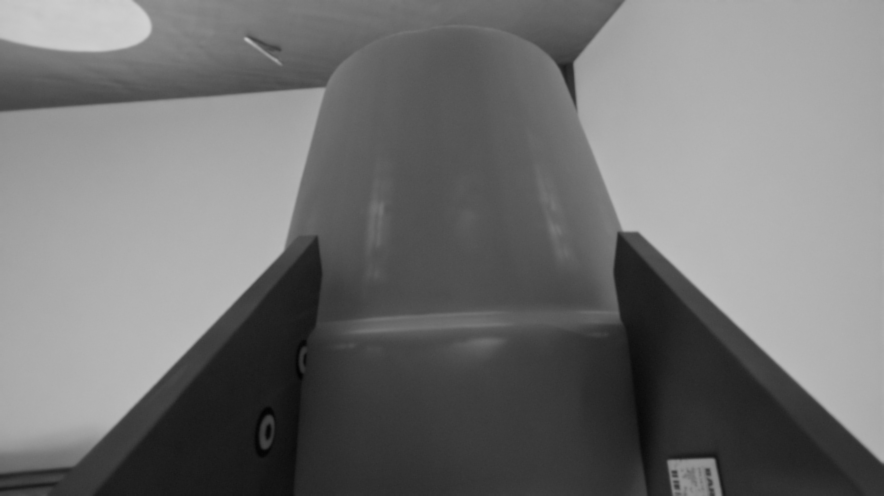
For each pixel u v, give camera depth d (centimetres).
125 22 56.2
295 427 9.7
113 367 82.4
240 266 82.9
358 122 13.4
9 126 81.3
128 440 5.1
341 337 10.0
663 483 8.4
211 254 82.7
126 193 82.1
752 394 5.8
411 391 9.2
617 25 64.0
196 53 65.7
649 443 9.0
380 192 12.0
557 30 68.3
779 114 37.7
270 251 83.0
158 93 79.0
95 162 81.8
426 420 9.0
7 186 81.4
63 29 56.5
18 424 82.1
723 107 44.2
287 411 9.3
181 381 6.0
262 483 8.1
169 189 82.3
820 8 33.2
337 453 9.3
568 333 9.7
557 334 9.6
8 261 81.6
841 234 33.2
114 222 82.1
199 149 82.3
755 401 5.7
